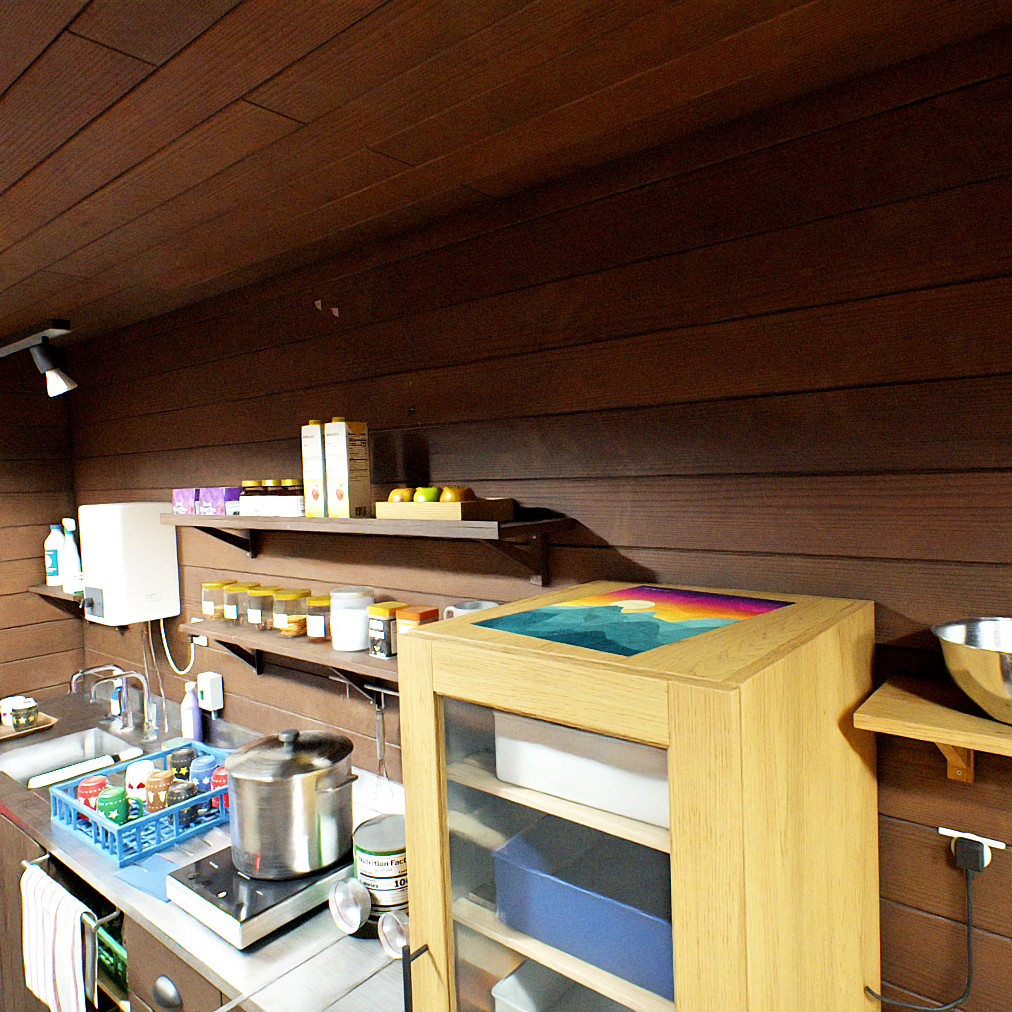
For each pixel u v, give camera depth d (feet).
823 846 3.132
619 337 4.663
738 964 2.457
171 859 5.688
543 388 5.044
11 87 3.504
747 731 2.502
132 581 8.120
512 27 3.162
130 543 8.104
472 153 4.412
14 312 8.031
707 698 2.468
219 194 4.904
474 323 5.409
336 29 3.129
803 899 2.936
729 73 3.606
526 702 2.972
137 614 8.161
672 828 2.581
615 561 4.756
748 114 4.050
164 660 8.862
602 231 4.679
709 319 4.260
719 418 4.256
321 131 4.056
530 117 3.984
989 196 3.374
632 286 4.565
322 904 5.019
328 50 3.282
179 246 5.967
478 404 5.429
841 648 3.336
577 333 4.842
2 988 7.174
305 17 3.039
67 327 4.325
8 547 9.690
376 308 6.082
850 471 3.826
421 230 5.701
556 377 4.969
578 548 4.934
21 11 2.933
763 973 2.610
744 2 3.049
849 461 3.821
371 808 6.424
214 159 4.362
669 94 3.791
